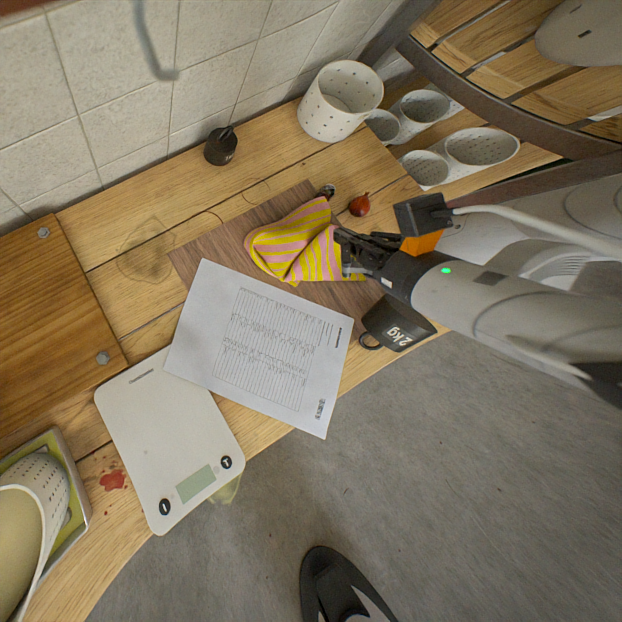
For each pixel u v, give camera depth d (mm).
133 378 531
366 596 1094
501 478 1206
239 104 650
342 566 1105
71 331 533
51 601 474
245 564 1096
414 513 1159
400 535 1143
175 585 1080
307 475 1160
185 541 1100
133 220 630
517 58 623
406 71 1005
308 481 1155
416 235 371
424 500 1170
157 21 374
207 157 662
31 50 327
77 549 482
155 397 523
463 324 348
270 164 674
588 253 363
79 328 535
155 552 1092
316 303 590
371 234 496
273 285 598
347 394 1239
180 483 488
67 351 524
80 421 526
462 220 545
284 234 566
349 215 645
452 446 1215
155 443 503
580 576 1173
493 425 1243
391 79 997
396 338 508
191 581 1083
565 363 302
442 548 1149
